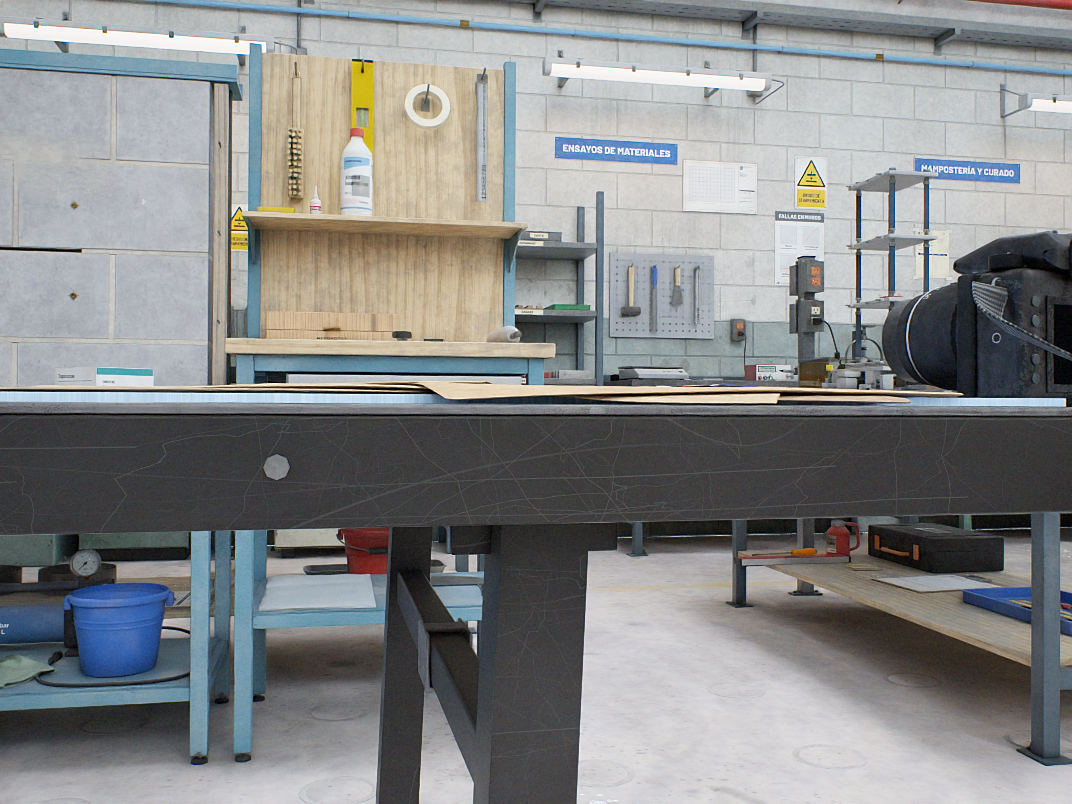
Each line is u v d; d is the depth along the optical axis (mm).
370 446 278
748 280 5701
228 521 270
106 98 2253
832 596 3867
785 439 305
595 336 5093
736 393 385
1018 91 6053
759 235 5716
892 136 5885
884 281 5869
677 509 297
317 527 275
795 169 5757
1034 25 6077
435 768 2024
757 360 5708
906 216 5900
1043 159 6084
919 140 5920
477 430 284
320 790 1904
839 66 5821
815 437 307
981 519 5985
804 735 2238
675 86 5621
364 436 278
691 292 5613
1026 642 2272
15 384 2213
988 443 320
